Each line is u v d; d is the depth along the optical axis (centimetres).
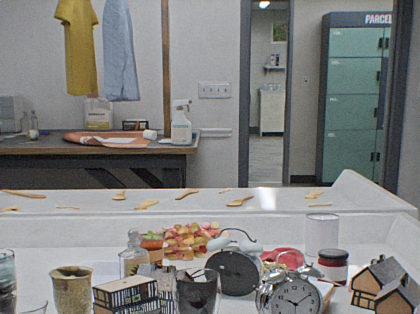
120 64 351.7
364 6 659.6
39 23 420.1
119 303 112.3
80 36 357.9
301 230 176.8
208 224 175.3
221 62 424.9
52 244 174.5
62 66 427.9
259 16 1185.5
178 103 335.1
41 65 428.0
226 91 429.9
